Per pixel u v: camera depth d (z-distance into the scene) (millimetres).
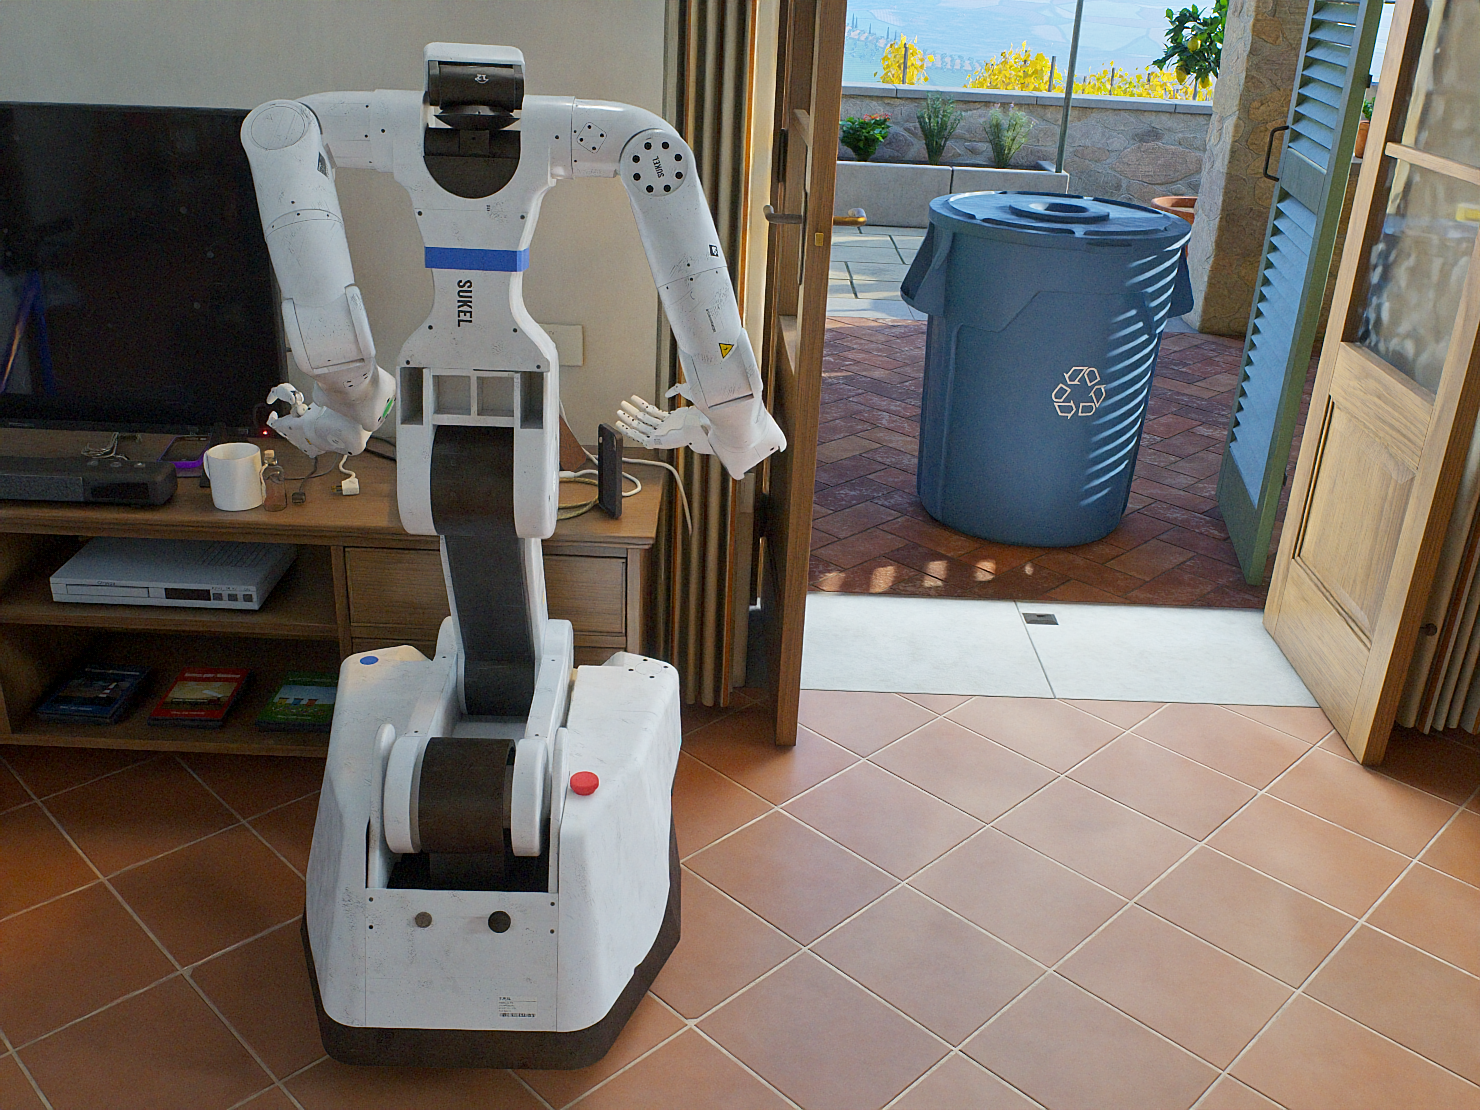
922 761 2664
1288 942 2205
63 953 2046
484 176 1675
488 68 1672
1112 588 3457
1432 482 2472
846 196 7978
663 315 2443
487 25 2356
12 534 2371
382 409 1862
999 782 2607
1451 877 2387
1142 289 3390
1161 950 2175
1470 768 2727
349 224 2496
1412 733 2848
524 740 1809
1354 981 2124
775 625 2752
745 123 2295
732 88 2275
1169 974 2123
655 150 1660
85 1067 1841
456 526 1787
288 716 2443
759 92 2405
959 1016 2019
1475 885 2366
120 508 2222
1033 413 3507
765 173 2464
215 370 2339
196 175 2203
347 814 1788
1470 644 2740
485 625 1999
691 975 2075
